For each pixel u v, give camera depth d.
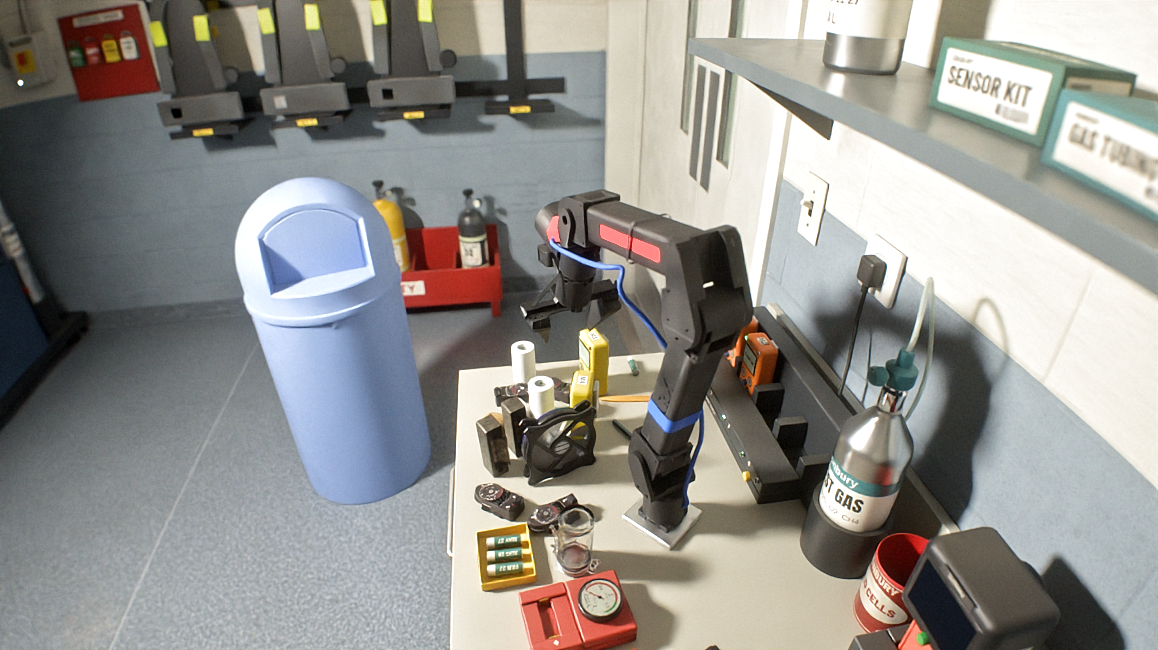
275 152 2.755
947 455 0.762
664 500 0.832
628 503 0.919
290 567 1.838
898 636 0.646
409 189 2.950
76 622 1.624
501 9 2.576
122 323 3.080
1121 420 0.506
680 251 0.607
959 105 0.477
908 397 0.837
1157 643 0.455
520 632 0.743
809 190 1.053
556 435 0.933
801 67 0.678
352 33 2.536
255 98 2.598
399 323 1.884
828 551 0.786
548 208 0.889
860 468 0.711
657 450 0.793
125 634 1.608
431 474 2.182
